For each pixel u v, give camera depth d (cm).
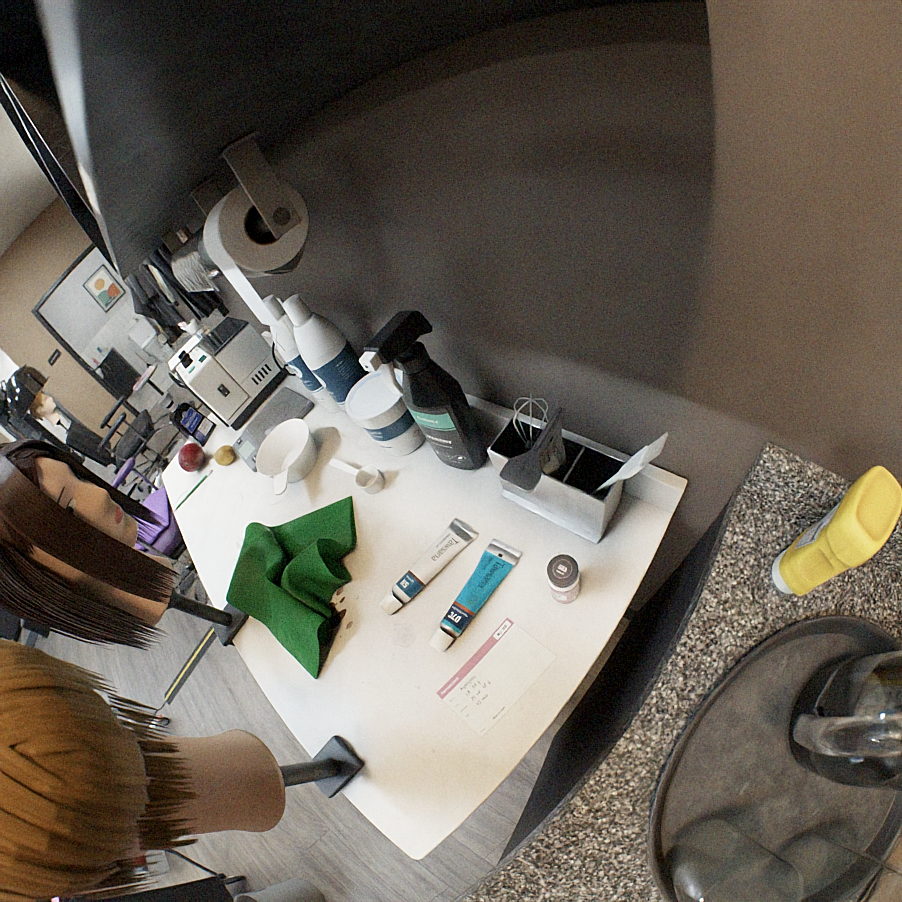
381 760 33.2
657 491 38.3
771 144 8.7
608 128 14.3
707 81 8.2
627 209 18.4
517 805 74.7
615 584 37.7
